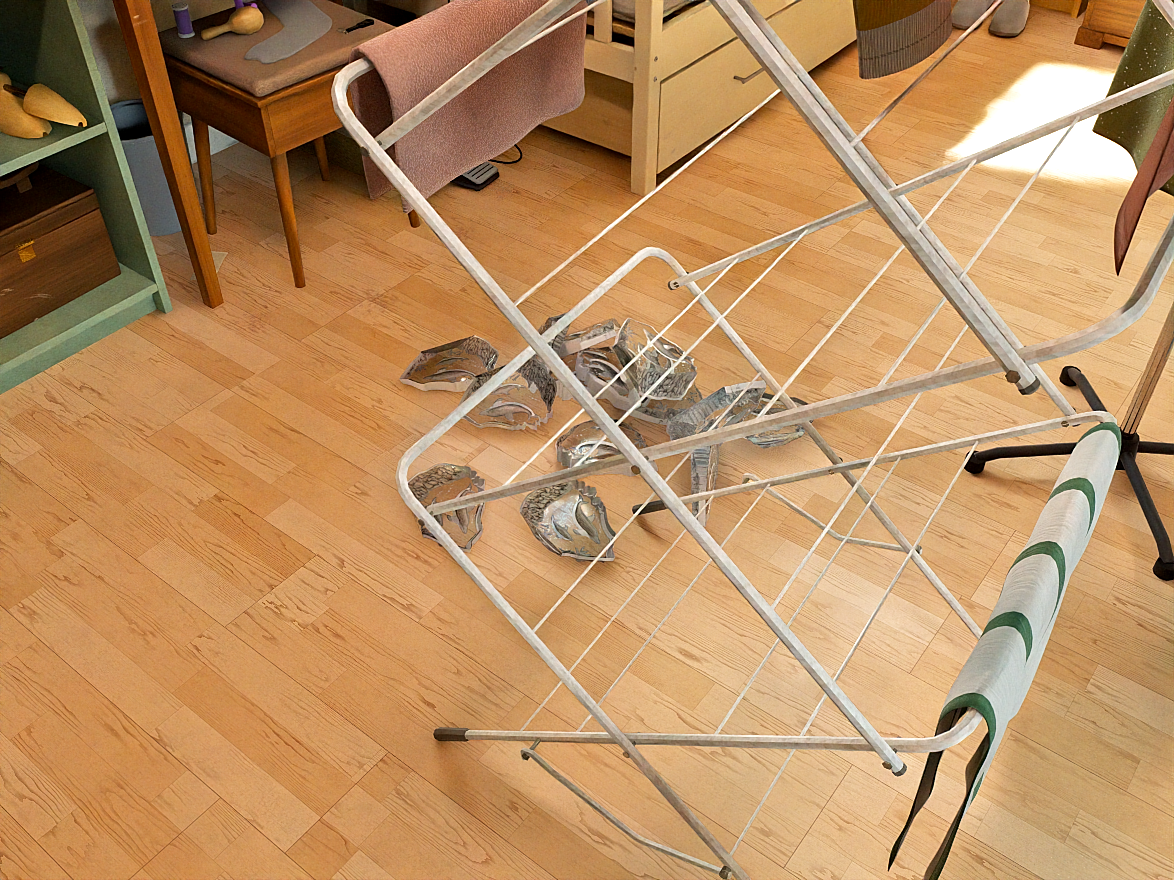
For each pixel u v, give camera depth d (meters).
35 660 1.585
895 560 1.721
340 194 2.578
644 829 1.387
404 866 1.352
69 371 2.085
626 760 1.460
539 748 1.474
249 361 2.105
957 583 1.685
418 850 1.367
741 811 1.404
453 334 2.167
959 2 3.308
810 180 2.618
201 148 2.306
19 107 1.909
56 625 1.633
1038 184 2.599
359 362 2.102
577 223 2.477
